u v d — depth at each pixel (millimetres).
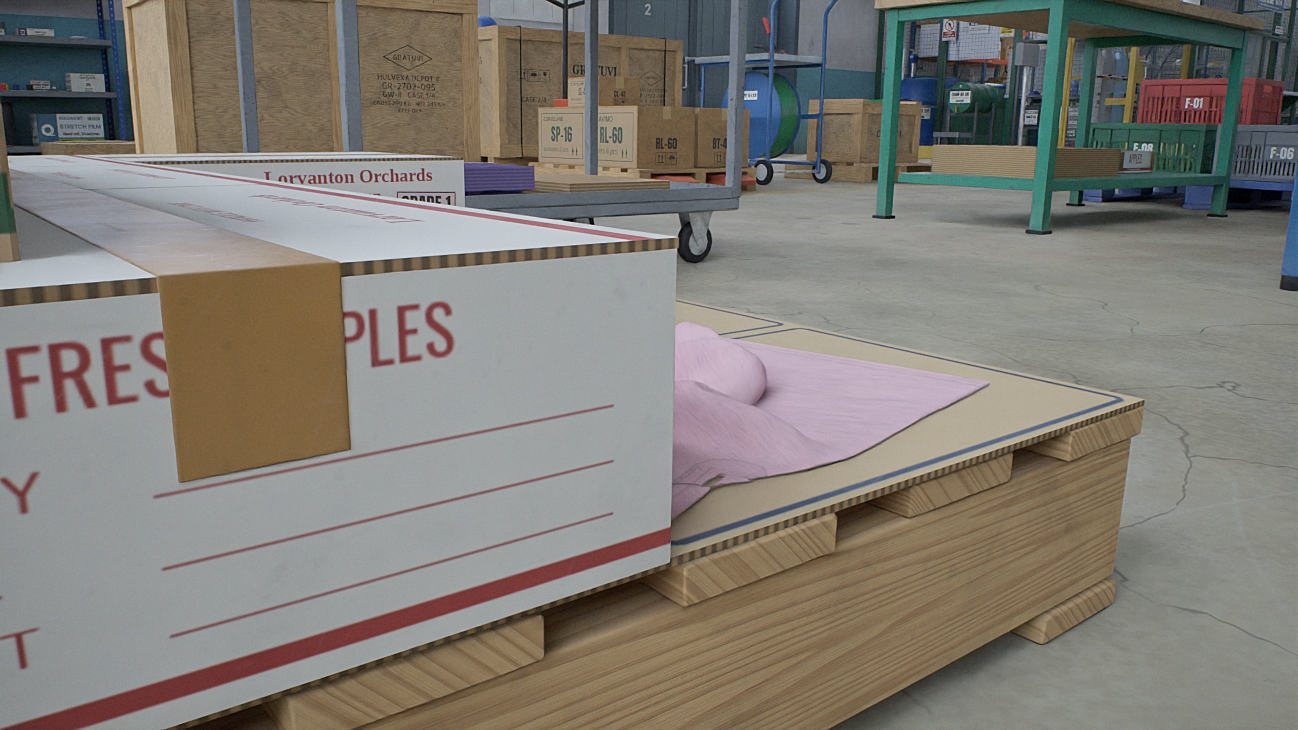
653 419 361
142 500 254
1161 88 5016
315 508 285
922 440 536
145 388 250
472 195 2002
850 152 6417
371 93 3875
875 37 14618
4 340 228
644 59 8135
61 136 8054
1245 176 4309
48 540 242
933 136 12689
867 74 14661
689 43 12899
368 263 282
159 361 251
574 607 394
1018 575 570
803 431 541
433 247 314
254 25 3561
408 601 311
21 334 230
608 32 11679
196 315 254
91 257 283
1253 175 4289
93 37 8402
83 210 431
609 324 340
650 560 374
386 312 288
